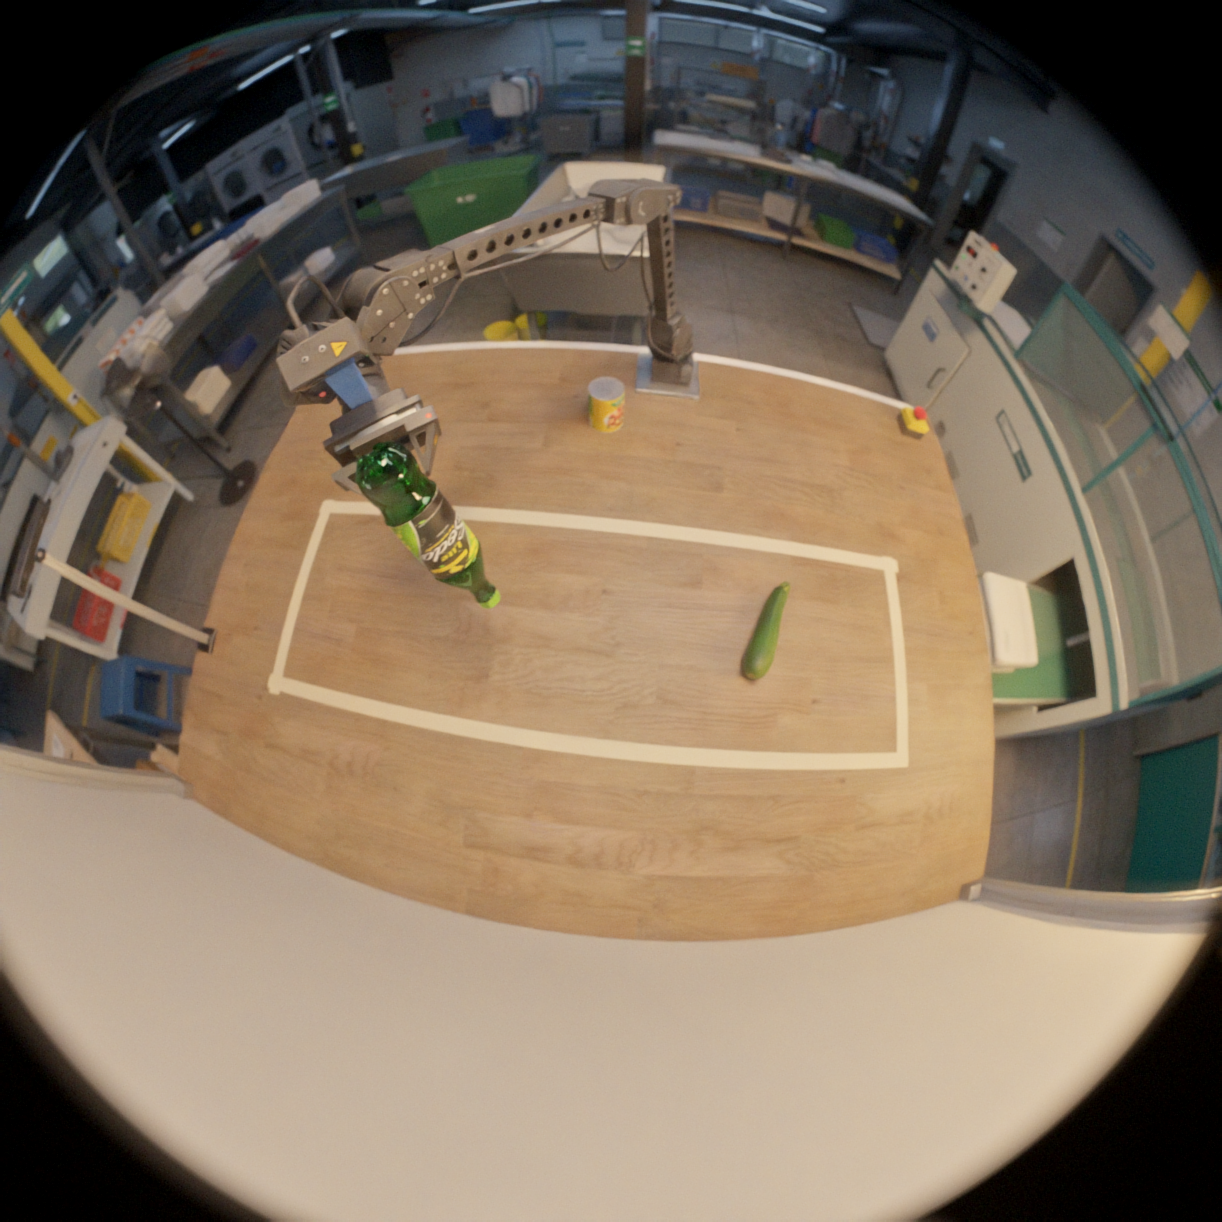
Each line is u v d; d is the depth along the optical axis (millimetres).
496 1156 106
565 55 3383
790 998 352
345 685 729
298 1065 137
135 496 1483
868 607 767
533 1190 74
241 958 244
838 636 748
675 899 599
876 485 869
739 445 901
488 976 401
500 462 890
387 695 724
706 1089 199
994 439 1227
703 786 666
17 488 1078
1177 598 901
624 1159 113
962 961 305
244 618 778
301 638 761
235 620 776
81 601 1270
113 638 1351
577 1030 306
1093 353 689
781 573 794
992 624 847
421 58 3009
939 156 1603
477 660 745
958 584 781
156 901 238
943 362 1487
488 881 613
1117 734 1254
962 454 1467
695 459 886
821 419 937
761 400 953
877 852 602
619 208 420
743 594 780
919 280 2844
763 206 2414
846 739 681
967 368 1325
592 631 761
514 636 759
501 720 709
